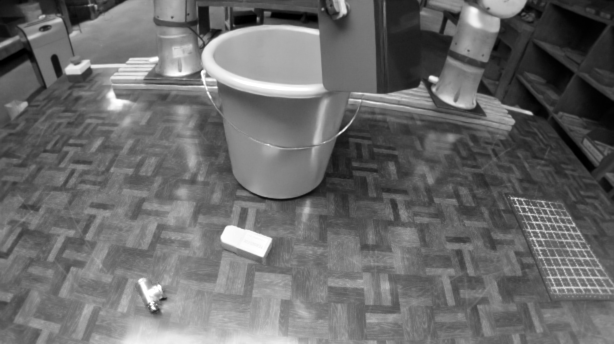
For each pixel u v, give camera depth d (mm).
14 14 3062
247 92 469
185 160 715
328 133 555
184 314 470
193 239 570
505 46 3015
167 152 729
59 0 3097
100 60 2829
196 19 849
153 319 457
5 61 2851
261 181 611
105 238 549
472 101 928
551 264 578
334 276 542
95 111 836
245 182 639
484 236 626
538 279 553
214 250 558
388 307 506
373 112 923
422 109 938
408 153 801
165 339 437
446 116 944
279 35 631
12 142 718
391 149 805
